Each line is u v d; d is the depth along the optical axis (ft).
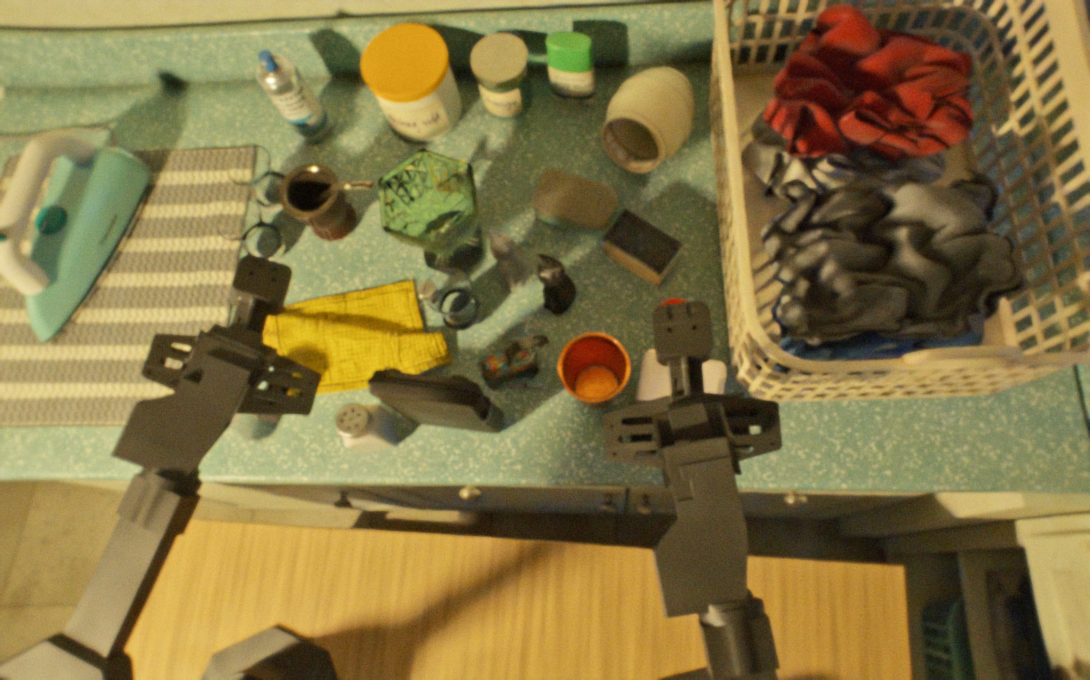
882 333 2.552
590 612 3.042
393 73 3.107
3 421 3.146
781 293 2.647
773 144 3.025
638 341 3.008
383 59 3.135
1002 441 2.751
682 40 3.259
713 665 1.557
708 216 3.156
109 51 3.424
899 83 2.757
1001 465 2.724
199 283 3.272
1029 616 3.640
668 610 1.589
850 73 2.799
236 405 1.852
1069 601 2.956
